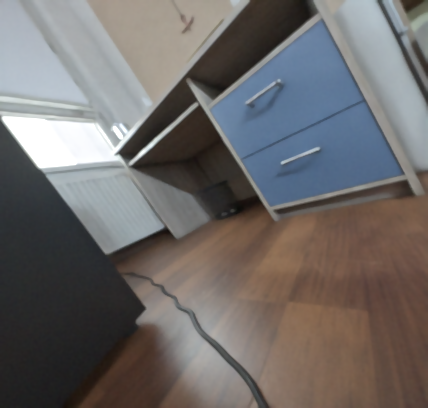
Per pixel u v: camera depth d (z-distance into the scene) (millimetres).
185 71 604
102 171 1253
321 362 175
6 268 232
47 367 218
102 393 234
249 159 644
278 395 162
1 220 251
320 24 414
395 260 268
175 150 1086
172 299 405
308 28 427
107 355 303
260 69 511
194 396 188
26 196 290
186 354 244
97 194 1089
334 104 461
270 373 182
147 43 1345
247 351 215
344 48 408
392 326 182
